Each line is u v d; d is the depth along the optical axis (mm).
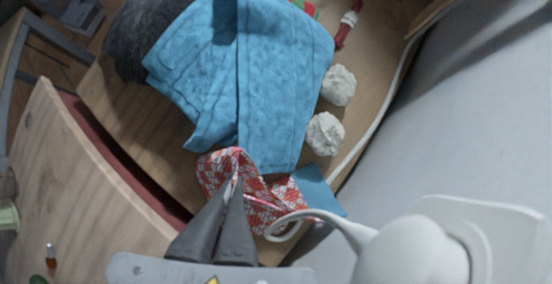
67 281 197
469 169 106
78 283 198
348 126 280
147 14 213
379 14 303
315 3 303
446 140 150
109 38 267
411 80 307
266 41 224
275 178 272
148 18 212
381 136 300
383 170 232
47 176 218
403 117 264
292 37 226
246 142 221
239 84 215
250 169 212
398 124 267
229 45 221
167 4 207
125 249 210
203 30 209
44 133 226
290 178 267
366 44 295
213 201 162
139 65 228
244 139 219
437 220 66
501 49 110
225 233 125
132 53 229
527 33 74
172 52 208
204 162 237
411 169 179
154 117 280
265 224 239
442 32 268
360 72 289
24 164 219
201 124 207
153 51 206
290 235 256
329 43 246
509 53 97
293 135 240
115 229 213
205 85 227
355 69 290
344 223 105
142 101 283
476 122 120
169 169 272
